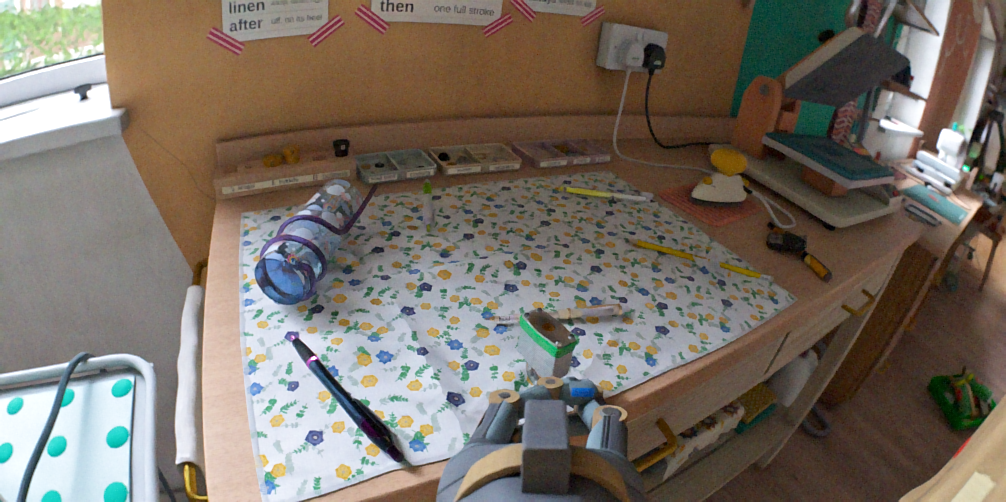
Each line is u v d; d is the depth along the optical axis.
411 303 0.405
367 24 0.604
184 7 0.460
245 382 0.295
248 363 0.312
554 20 0.743
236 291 0.382
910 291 1.127
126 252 0.560
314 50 0.585
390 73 0.659
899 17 1.314
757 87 0.833
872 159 0.848
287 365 0.318
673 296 0.462
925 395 1.484
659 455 0.402
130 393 0.252
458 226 0.535
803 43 1.123
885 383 1.560
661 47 0.805
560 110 0.843
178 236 0.600
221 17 0.494
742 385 0.547
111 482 0.190
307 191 0.571
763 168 0.815
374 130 0.675
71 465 0.185
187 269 0.630
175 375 0.696
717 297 0.468
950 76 2.255
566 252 0.512
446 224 0.534
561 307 0.425
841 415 1.409
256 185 0.542
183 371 0.379
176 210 0.581
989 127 2.007
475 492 0.137
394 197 0.581
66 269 0.507
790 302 0.473
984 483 0.076
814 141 0.789
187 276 0.635
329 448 0.265
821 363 1.022
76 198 0.479
